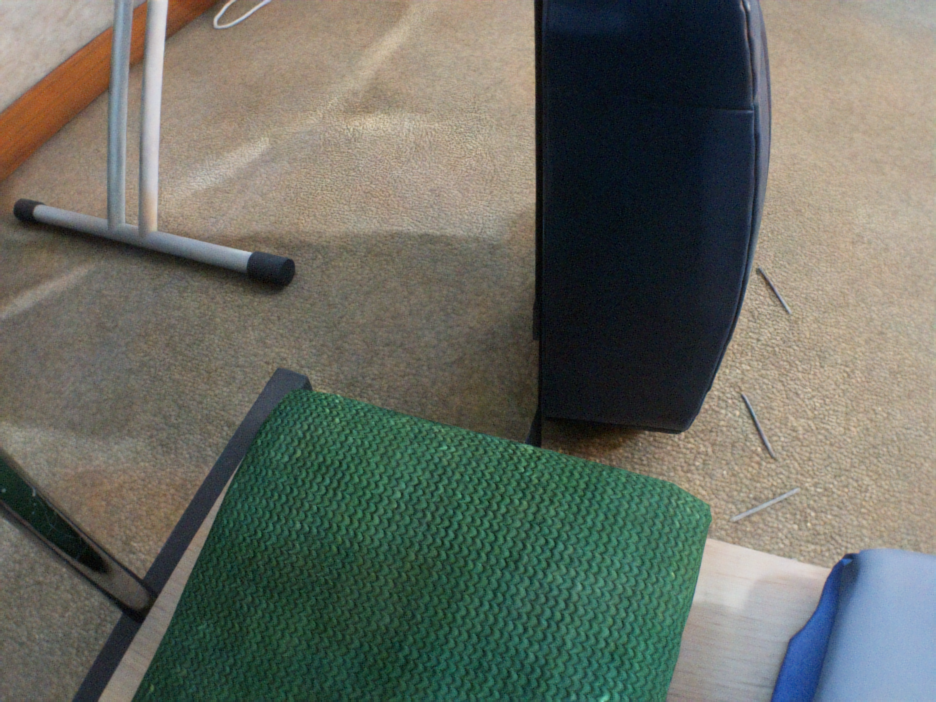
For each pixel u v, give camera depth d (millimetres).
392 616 336
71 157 901
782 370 581
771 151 775
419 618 335
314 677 324
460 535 354
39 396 628
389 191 773
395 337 639
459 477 376
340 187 785
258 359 635
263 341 648
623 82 310
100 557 347
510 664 316
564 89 321
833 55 922
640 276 390
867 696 272
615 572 335
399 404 592
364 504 367
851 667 280
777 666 343
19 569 510
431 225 731
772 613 363
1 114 850
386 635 332
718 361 437
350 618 336
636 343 430
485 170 783
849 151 770
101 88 1009
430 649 327
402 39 1008
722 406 564
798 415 551
